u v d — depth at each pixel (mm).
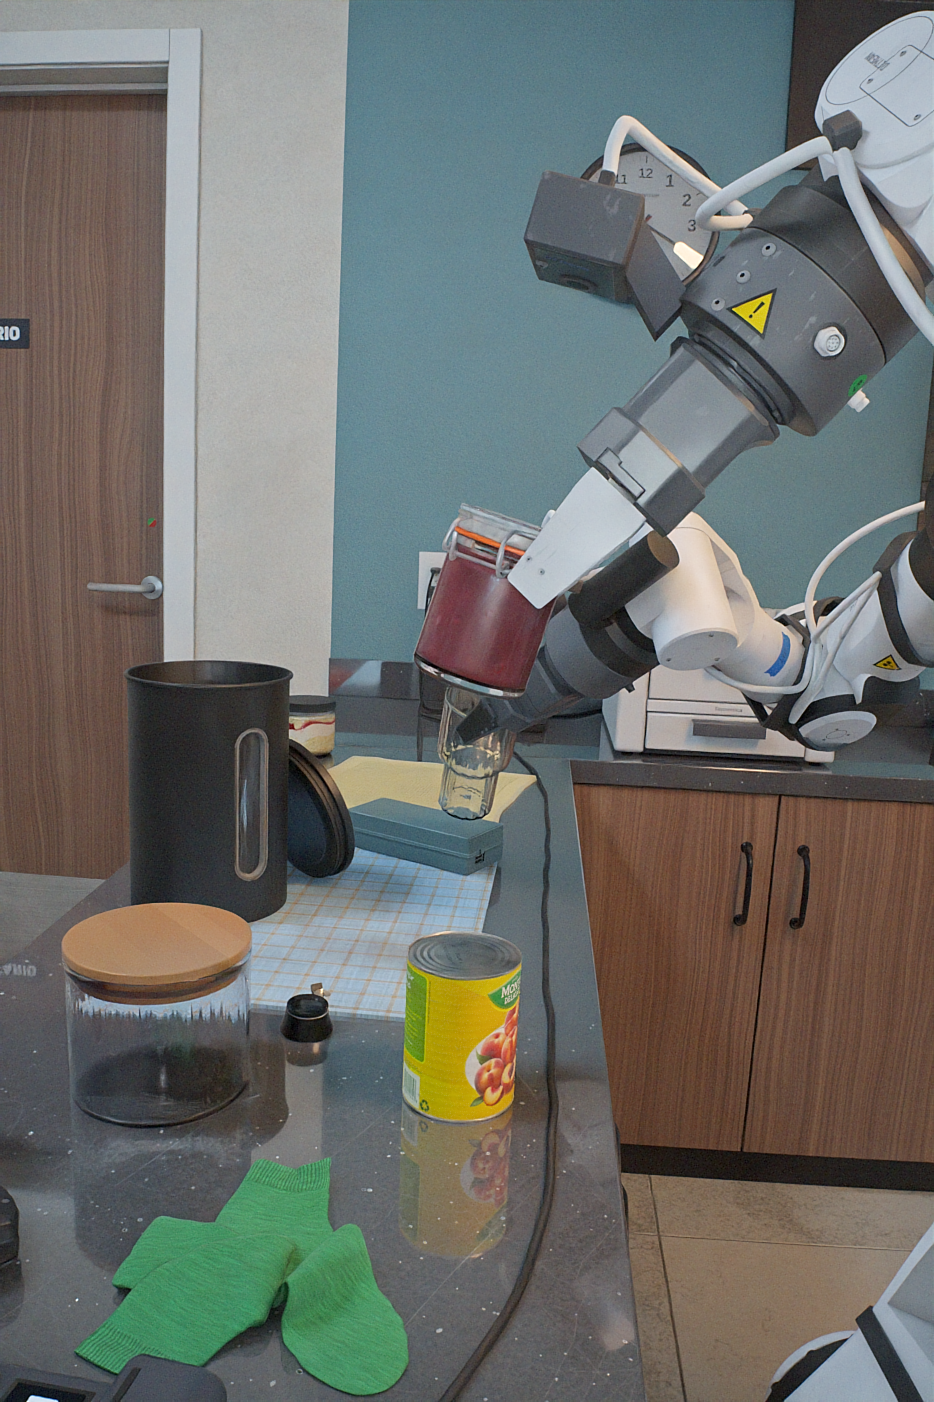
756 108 1994
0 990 821
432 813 1211
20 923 2519
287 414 2159
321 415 2155
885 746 1943
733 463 2112
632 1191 1873
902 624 894
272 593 2225
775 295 427
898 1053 1786
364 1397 452
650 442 427
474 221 2069
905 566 876
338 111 2051
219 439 2178
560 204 446
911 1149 1814
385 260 2093
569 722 2044
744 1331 1539
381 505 2177
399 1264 539
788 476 2108
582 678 897
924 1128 1806
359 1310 501
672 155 499
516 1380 465
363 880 1104
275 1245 528
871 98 406
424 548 2186
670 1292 1619
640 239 461
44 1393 389
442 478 2159
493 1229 570
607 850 1761
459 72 2022
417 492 2167
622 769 1727
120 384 2284
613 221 444
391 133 2051
